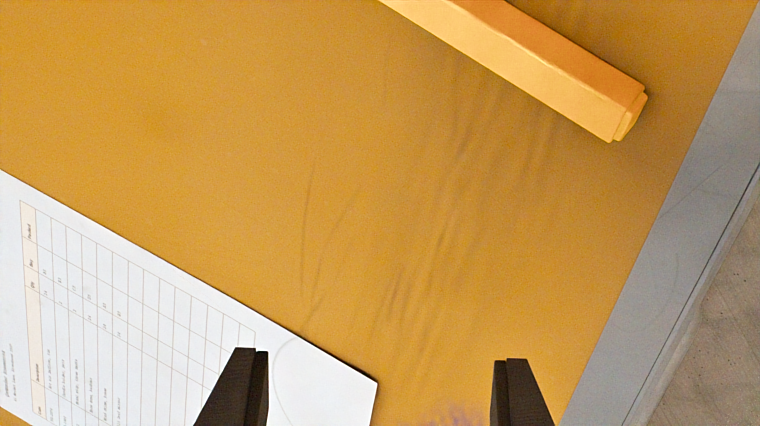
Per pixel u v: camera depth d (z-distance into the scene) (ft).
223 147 1.672
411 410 1.795
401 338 1.724
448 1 1.343
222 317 1.862
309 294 1.756
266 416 0.838
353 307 1.731
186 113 1.668
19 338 2.124
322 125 1.576
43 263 1.981
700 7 1.271
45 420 2.231
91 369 2.083
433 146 1.517
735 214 1.384
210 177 1.714
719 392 5.811
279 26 1.520
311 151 1.608
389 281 1.674
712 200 1.387
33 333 2.098
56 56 1.716
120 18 1.626
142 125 1.717
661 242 1.447
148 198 1.793
